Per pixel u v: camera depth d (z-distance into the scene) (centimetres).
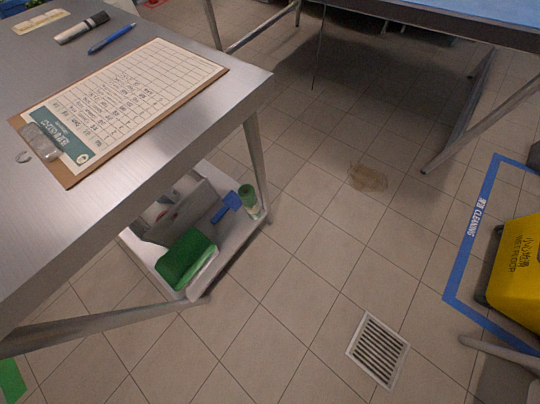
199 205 79.5
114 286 98.4
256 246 103.7
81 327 32.6
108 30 42.8
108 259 104.8
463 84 152.5
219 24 219.5
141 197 24.8
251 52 189.7
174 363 83.0
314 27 205.0
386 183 116.4
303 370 79.6
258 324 87.7
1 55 40.3
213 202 87.2
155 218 85.8
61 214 22.4
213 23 131.9
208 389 78.6
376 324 85.1
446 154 101.2
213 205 88.4
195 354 84.0
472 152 123.3
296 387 77.4
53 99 31.9
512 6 62.6
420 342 81.7
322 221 108.0
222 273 98.4
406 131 134.0
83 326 33.0
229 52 155.4
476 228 101.7
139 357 84.6
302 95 156.9
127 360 84.3
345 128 138.3
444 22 65.0
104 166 25.3
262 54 187.1
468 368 77.2
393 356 79.9
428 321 84.8
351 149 129.6
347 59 175.9
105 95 31.6
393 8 69.7
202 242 70.3
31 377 83.5
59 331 29.4
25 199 23.6
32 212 22.7
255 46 194.3
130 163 25.3
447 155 100.7
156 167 24.7
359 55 177.7
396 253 98.3
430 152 125.0
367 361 79.6
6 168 26.0
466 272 92.7
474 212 105.6
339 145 131.6
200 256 68.1
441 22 65.2
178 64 34.5
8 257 20.4
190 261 67.4
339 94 155.0
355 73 166.1
